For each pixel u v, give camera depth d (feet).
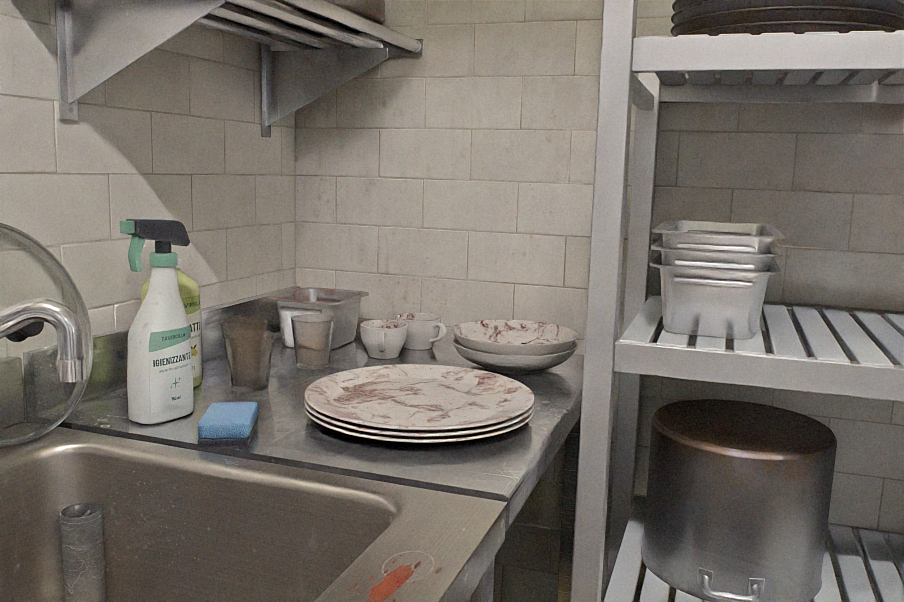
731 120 4.674
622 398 4.965
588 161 4.987
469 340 4.478
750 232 4.379
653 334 3.753
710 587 3.828
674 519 3.942
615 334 3.539
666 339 3.576
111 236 4.032
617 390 5.134
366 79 5.403
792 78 4.141
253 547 3.047
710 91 4.564
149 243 4.303
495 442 3.419
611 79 3.355
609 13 3.318
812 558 3.836
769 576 3.760
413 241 5.459
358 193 5.545
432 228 5.401
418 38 5.239
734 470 3.710
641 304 4.842
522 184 5.148
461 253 5.356
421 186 5.383
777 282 4.718
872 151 4.449
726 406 4.396
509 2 5.008
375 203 5.513
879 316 4.350
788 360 3.307
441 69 5.217
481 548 2.517
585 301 5.121
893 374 3.181
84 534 2.943
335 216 5.632
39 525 3.211
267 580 3.045
